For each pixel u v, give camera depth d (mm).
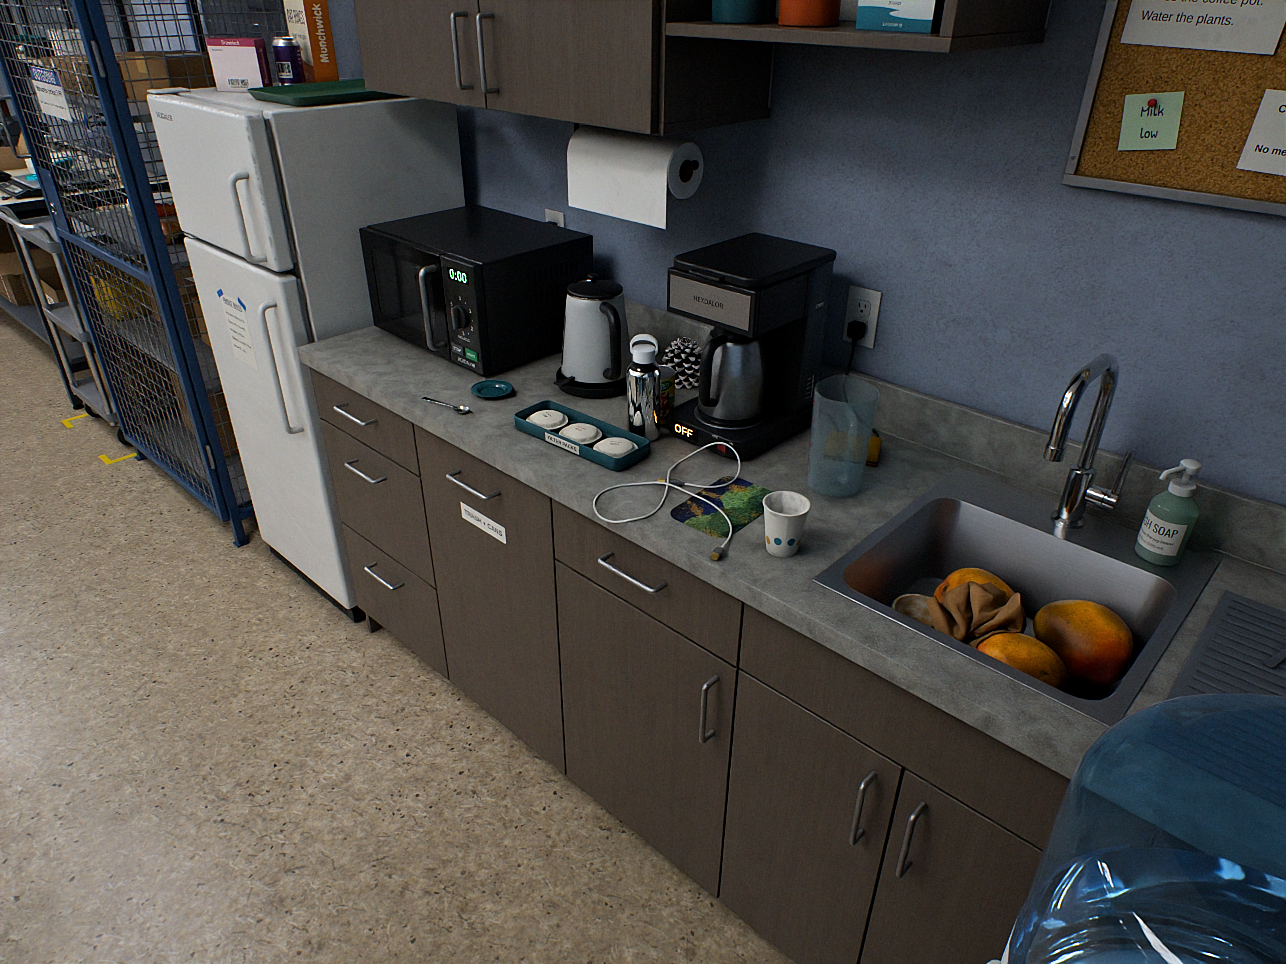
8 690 2365
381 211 2181
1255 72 1143
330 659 2480
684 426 1669
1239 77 1156
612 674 1692
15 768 2135
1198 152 1217
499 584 1875
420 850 1943
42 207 3488
